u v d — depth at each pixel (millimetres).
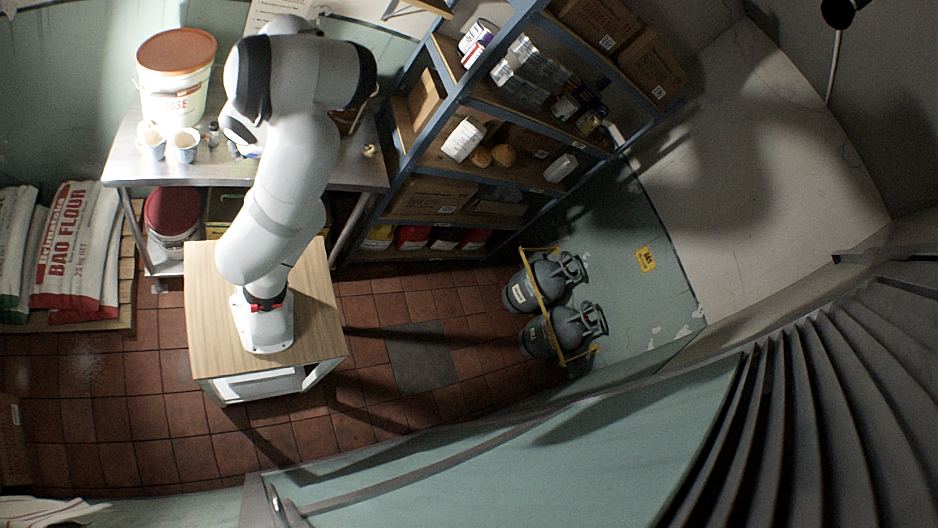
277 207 440
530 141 1666
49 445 534
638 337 2048
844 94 722
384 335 1902
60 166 735
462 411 1960
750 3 1031
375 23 1038
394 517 410
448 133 1408
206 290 735
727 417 330
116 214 1013
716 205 1614
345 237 1454
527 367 2418
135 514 487
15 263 504
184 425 1068
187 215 1080
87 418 746
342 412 1564
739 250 1520
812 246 1167
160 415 1011
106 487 673
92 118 707
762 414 567
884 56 317
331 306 944
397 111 1348
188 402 1126
